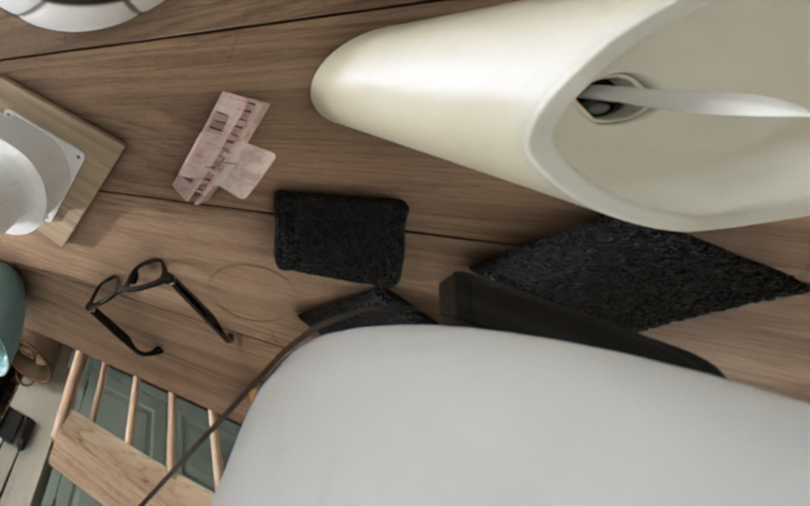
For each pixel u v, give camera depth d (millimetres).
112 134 293
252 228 260
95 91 285
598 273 154
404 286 221
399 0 169
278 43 203
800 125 72
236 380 335
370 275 206
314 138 214
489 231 188
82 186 320
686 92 73
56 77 300
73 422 437
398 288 223
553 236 168
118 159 301
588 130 91
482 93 90
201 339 337
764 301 148
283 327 281
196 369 359
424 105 111
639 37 66
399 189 201
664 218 71
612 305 161
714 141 80
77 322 442
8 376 1720
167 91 252
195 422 1188
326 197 216
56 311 458
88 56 275
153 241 318
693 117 81
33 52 302
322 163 217
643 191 80
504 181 176
